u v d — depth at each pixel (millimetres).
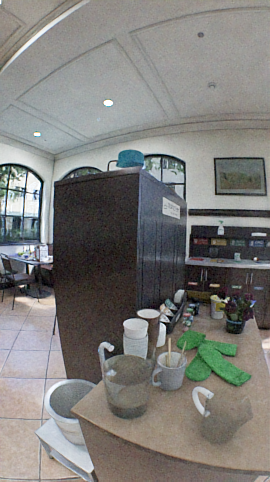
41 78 1621
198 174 2937
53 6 728
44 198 4181
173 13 909
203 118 2672
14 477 308
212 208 2859
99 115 2678
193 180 2972
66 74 1645
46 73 1556
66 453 435
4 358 1278
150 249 820
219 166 2784
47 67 1293
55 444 468
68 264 851
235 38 1070
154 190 840
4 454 416
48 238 4369
